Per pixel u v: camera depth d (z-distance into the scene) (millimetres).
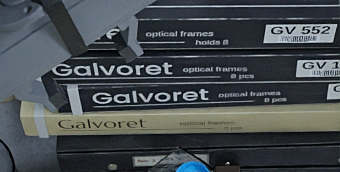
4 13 655
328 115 978
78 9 672
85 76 931
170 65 914
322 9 866
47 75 931
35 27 672
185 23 861
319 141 1000
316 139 1002
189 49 908
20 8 651
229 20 859
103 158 1011
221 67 916
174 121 989
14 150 1167
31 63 689
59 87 747
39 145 1170
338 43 891
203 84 942
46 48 685
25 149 1168
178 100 964
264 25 866
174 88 947
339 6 869
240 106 978
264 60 906
